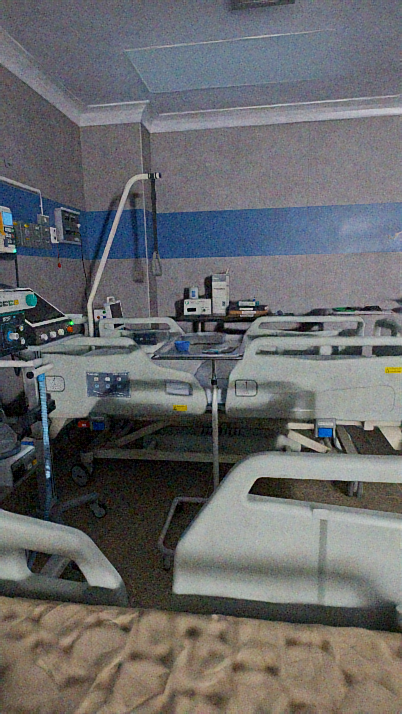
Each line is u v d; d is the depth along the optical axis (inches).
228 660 25.25
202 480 101.51
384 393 79.34
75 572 67.09
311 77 115.42
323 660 25.24
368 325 148.74
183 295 155.72
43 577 34.53
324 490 95.53
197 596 31.51
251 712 22.20
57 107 122.04
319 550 29.61
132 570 71.22
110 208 141.60
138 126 135.01
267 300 151.84
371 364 78.48
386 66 110.81
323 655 25.54
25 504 92.73
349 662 25.08
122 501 92.98
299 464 28.28
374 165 138.08
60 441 124.79
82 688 23.83
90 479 98.58
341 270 146.21
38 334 65.30
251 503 29.51
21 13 84.79
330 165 139.90
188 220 149.93
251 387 82.79
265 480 100.76
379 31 94.37
